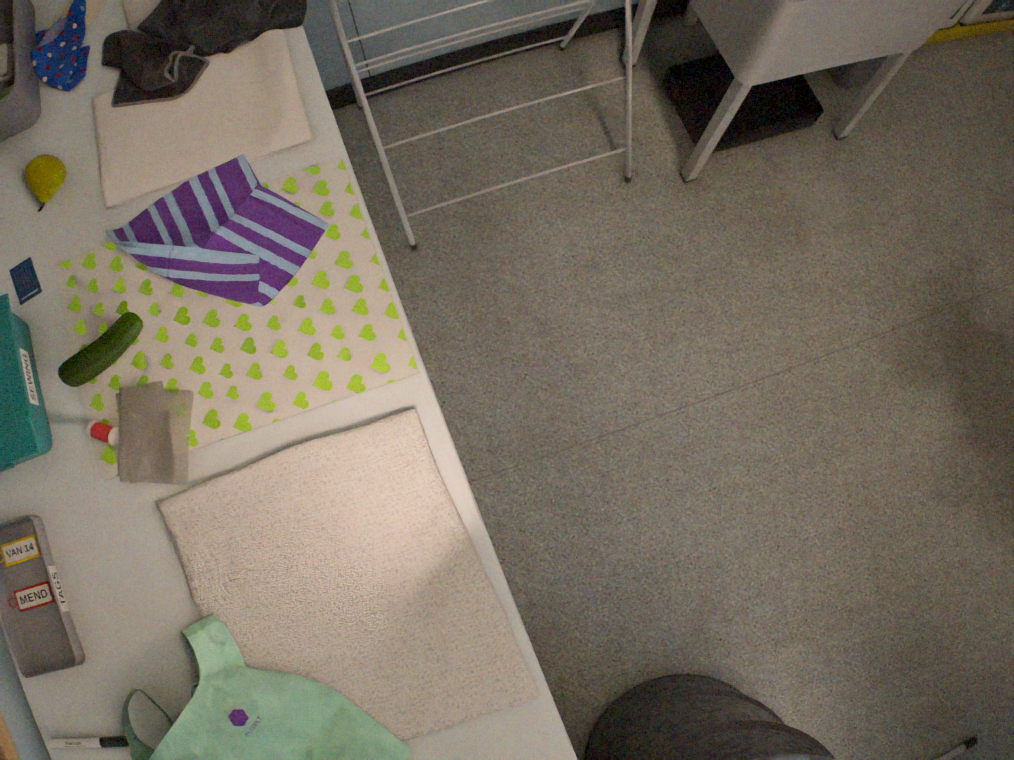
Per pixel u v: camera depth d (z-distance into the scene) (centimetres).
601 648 182.3
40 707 96.8
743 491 189.4
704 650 181.8
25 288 109.3
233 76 115.4
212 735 88.9
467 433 193.0
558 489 190.1
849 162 207.1
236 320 107.7
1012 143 209.1
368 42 187.0
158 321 107.8
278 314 107.8
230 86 115.0
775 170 206.5
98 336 107.5
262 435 104.7
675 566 186.0
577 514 188.8
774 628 182.5
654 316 198.4
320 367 106.3
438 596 99.5
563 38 201.6
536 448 192.1
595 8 203.4
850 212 204.0
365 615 99.1
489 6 188.4
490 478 190.7
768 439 191.9
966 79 213.6
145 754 92.3
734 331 197.5
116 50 115.5
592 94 211.3
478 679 97.3
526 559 186.8
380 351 106.6
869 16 132.6
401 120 210.1
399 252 202.4
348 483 102.5
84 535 102.0
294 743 94.5
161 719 96.9
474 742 96.5
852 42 143.9
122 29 118.8
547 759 95.9
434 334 197.9
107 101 114.9
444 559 100.4
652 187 205.5
